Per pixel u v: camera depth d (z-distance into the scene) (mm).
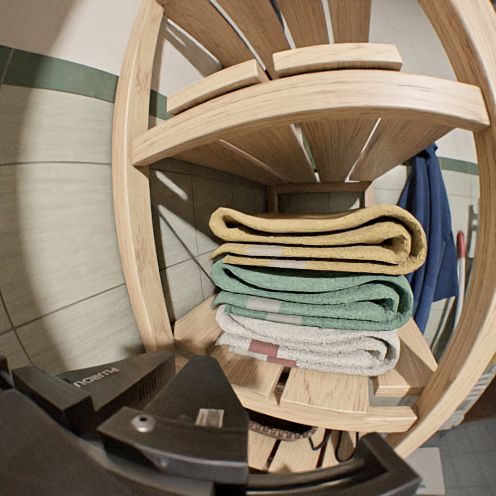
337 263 151
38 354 103
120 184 174
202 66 304
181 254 305
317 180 618
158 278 219
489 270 53
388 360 141
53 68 76
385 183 508
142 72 152
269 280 188
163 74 223
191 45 258
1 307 77
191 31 218
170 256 283
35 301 111
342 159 293
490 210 51
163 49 204
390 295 132
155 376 76
